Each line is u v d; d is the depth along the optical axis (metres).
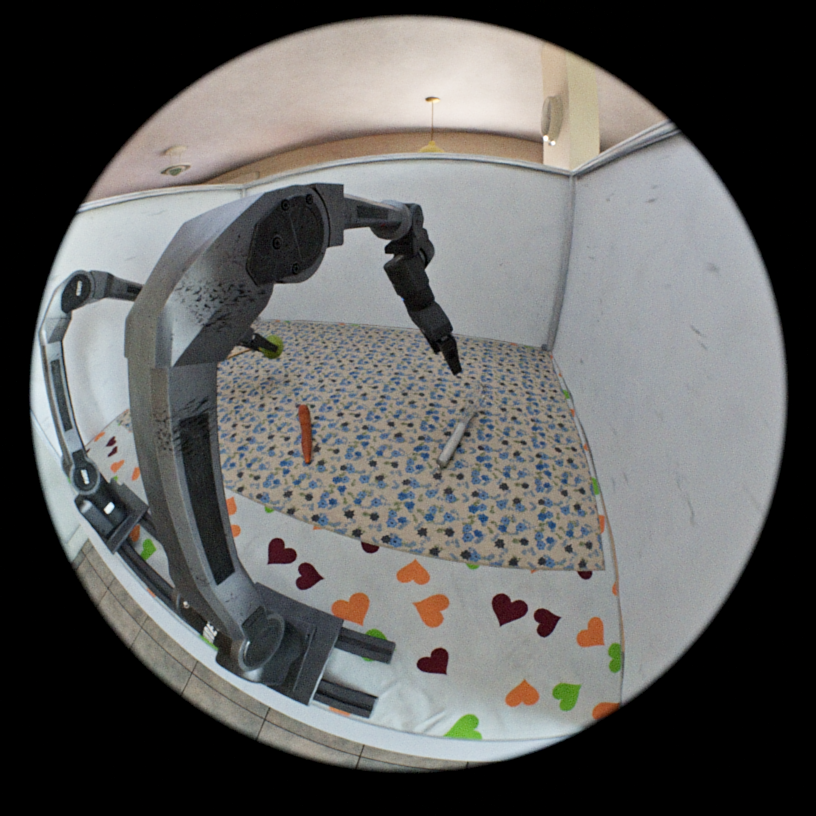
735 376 0.159
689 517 0.197
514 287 0.913
